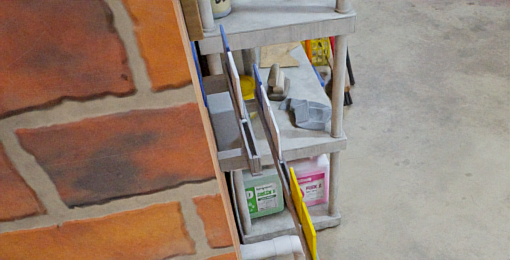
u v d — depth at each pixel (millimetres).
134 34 216
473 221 1973
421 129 2349
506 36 2908
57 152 256
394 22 3016
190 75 241
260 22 1171
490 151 2247
